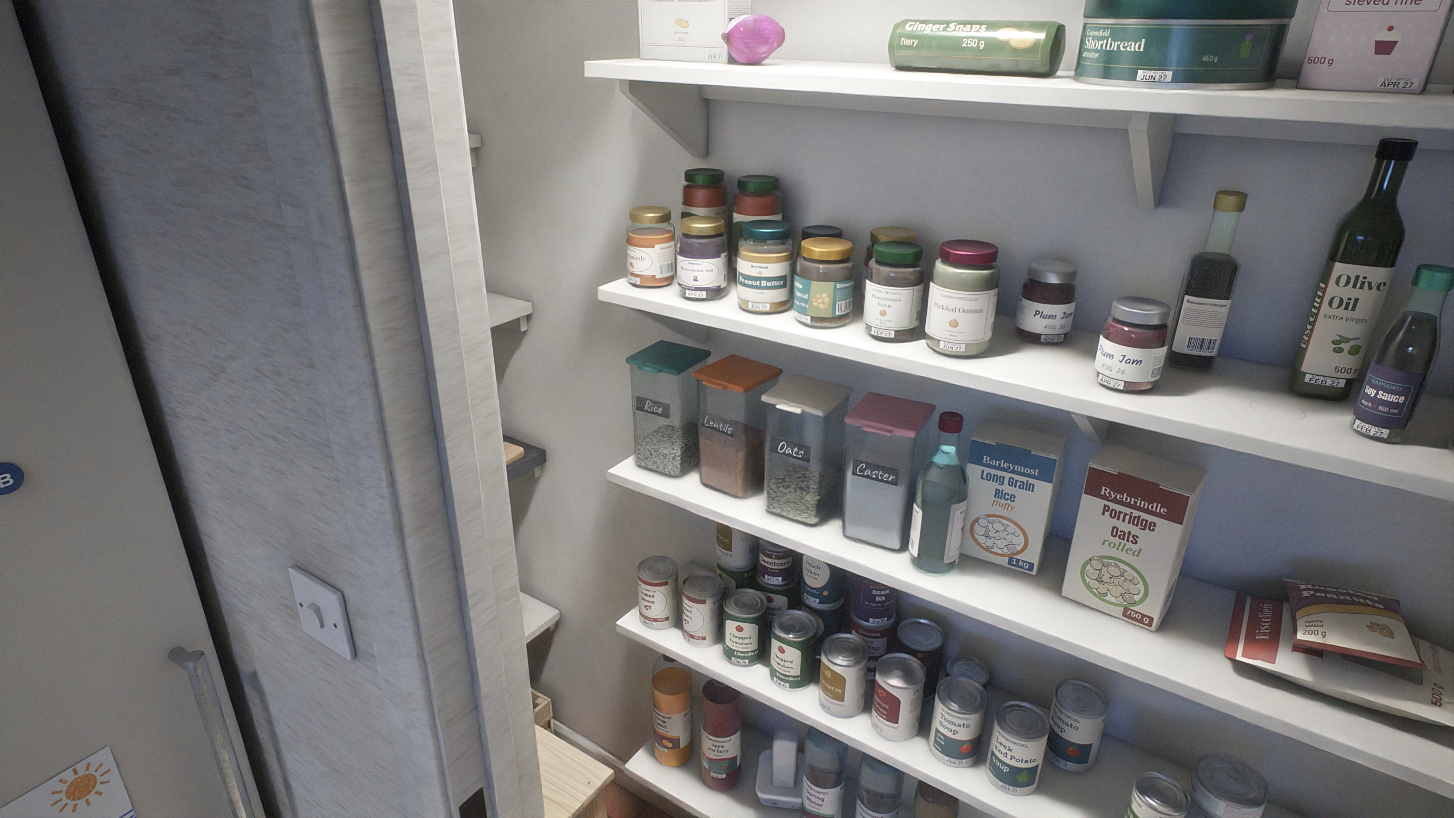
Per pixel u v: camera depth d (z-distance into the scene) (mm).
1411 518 1025
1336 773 1178
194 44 681
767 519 1315
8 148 800
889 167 1232
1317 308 925
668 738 1699
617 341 1660
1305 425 896
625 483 1435
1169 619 1109
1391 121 729
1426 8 756
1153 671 1022
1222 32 799
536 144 1600
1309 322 937
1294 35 930
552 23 1481
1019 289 1188
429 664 826
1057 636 1077
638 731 2080
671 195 1466
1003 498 1171
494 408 814
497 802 947
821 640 1484
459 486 785
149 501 979
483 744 917
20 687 918
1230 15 791
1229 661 1039
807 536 1274
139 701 1026
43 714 943
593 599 1996
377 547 770
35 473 880
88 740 989
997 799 1240
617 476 1440
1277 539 1115
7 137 798
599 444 1795
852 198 1281
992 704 1407
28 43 839
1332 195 959
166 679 1046
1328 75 813
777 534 1282
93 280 881
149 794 1065
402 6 626
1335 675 961
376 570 784
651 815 2102
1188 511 1011
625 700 2065
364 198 650
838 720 1373
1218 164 1008
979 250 1017
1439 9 752
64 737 967
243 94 668
